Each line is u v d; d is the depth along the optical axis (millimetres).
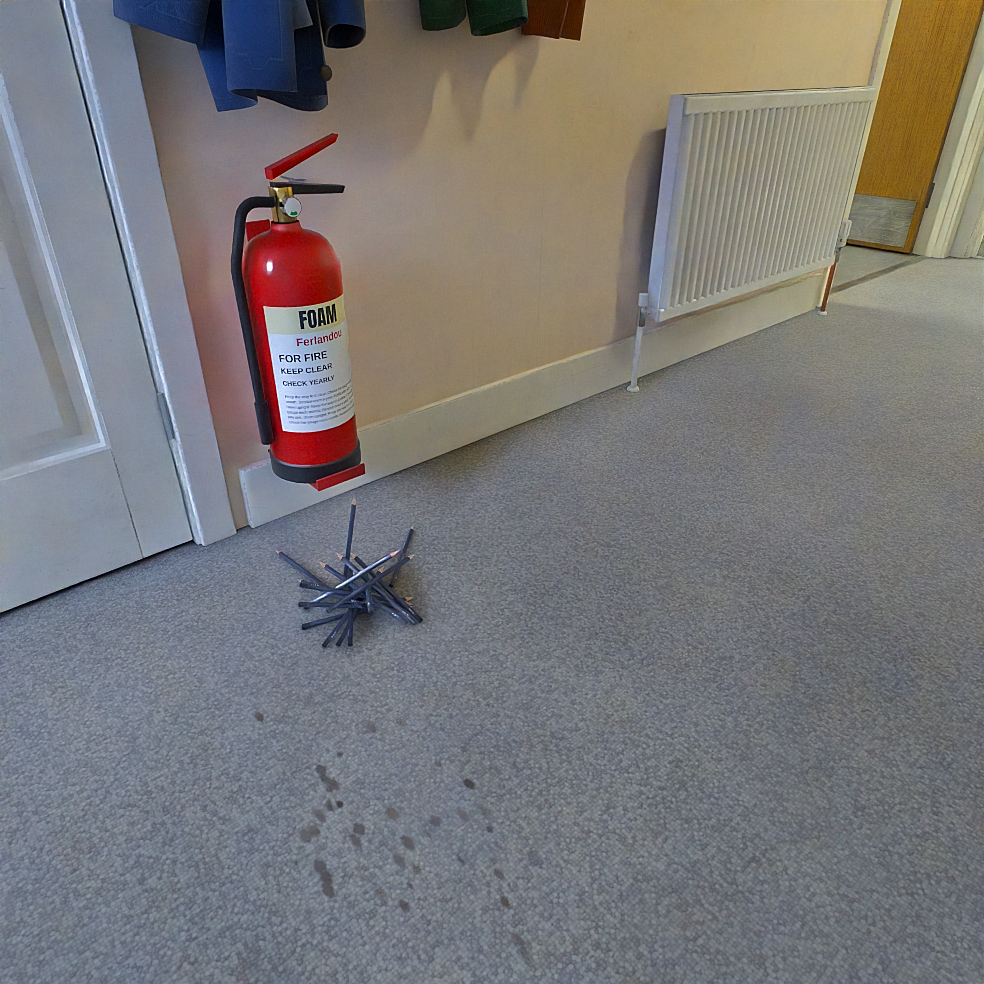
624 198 1655
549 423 1699
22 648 1049
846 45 2011
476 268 1448
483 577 1197
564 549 1266
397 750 899
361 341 1335
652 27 1508
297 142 1116
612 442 1617
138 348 1083
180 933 711
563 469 1510
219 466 1225
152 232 1016
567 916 727
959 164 2935
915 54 2884
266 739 912
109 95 921
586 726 932
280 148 1103
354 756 891
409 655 1041
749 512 1372
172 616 1111
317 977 678
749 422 1709
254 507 1300
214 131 1033
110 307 1036
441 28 1140
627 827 811
